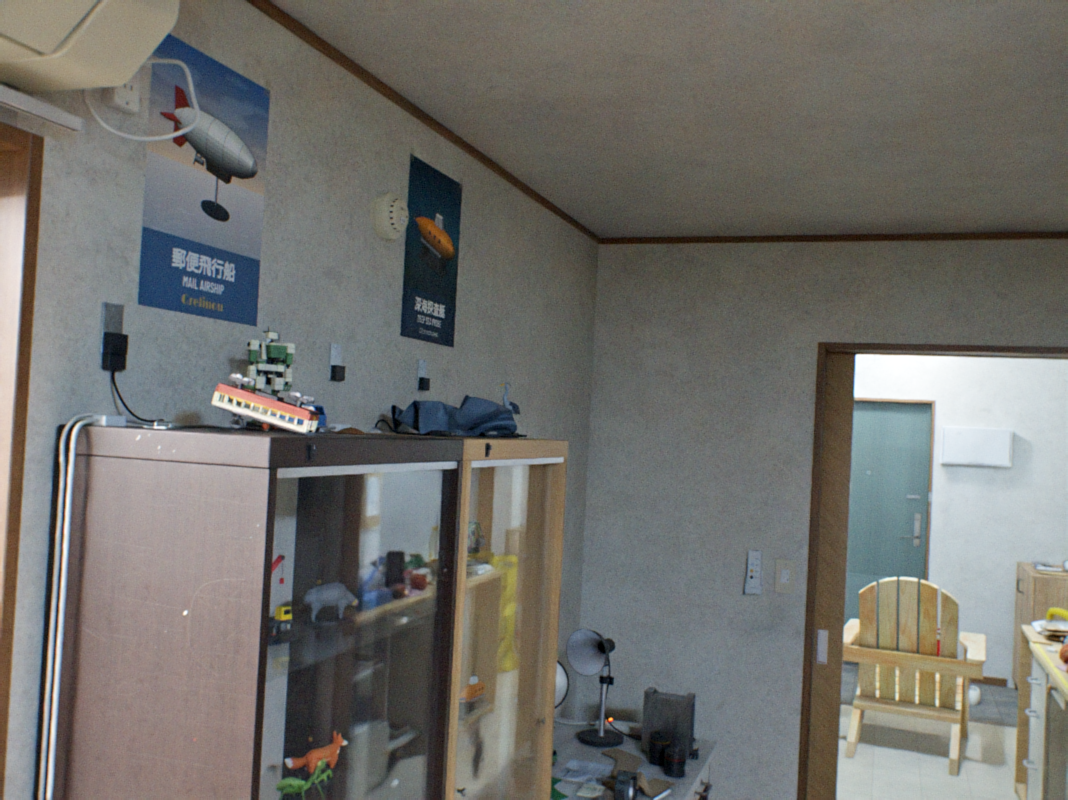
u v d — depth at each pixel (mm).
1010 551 7207
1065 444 7117
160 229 1543
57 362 1366
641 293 3747
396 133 2252
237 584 1252
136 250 1498
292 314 1893
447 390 2568
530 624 2391
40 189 1315
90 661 1322
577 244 3556
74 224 1384
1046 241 3306
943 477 7371
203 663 1264
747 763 3559
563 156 2686
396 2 1749
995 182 2725
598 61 1980
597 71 2036
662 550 3686
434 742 1789
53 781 1335
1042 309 3303
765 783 3537
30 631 1341
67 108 1364
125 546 1310
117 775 1301
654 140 2496
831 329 3519
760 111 2233
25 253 1297
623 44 1887
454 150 2547
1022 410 7215
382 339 2230
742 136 2426
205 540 1270
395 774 1640
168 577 1287
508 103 2267
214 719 1256
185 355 1612
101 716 1313
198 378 1644
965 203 2976
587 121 2370
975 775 5203
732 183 2881
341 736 1850
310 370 1960
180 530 1283
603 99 2206
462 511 1828
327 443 1369
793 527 3537
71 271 1382
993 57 1858
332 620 1720
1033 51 1820
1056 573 6461
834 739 3585
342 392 2077
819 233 3513
